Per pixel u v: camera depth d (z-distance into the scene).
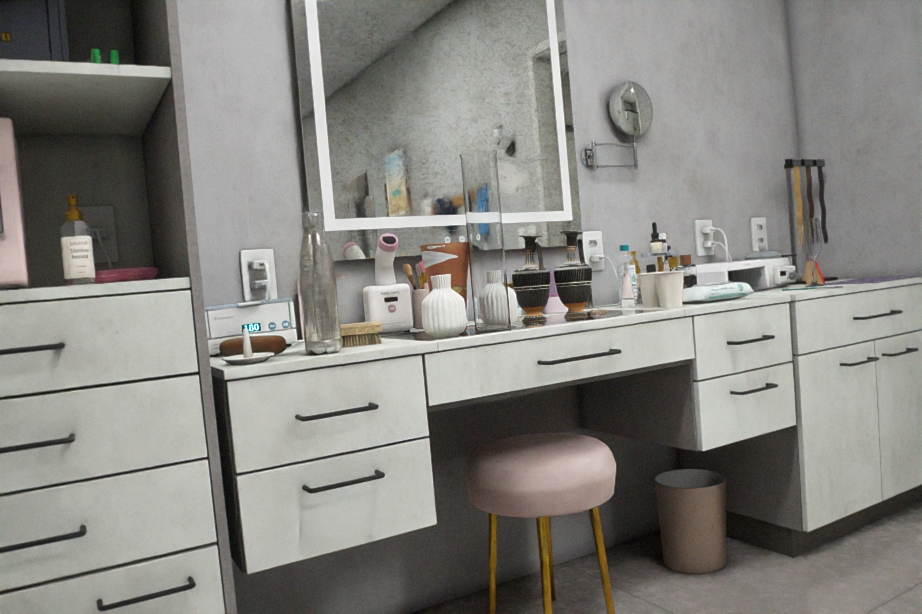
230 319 1.517
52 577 1.092
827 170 2.653
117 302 1.142
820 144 2.667
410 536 1.931
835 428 2.056
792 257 2.642
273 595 1.749
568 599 1.929
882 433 2.176
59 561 1.097
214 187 1.689
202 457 1.205
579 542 2.212
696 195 2.471
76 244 1.205
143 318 1.161
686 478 2.176
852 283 2.237
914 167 2.378
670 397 1.860
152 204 1.525
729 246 2.551
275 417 1.266
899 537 2.114
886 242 2.487
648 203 2.361
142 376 1.160
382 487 1.364
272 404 1.263
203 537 1.204
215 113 1.691
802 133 2.726
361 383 1.345
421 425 1.405
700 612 1.785
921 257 2.387
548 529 1.901
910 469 2.254
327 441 1.312
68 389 1.507
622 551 2.225
